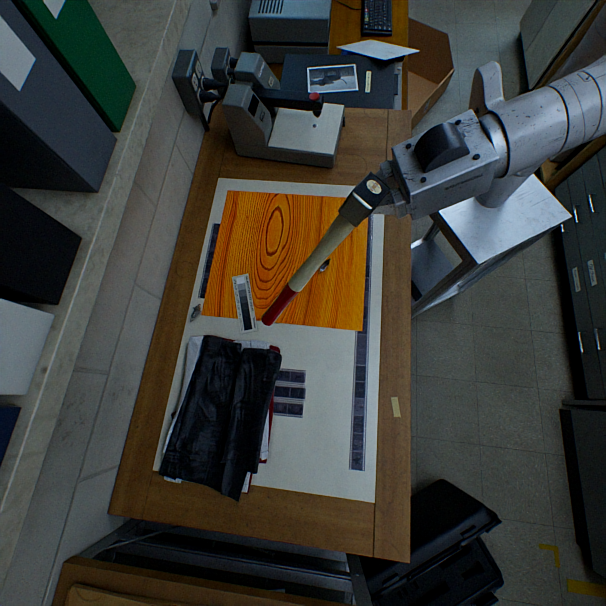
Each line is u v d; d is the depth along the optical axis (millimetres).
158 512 639
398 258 781
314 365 712
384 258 783
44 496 490
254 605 503
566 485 1376
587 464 1293
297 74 1076
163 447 677
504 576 1291
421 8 2365
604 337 1323
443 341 1597
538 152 302
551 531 1329
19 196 161
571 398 1482
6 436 166
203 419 668
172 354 739
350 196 289
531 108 289
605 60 276
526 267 1693
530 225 911
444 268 1452
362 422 670
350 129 914
